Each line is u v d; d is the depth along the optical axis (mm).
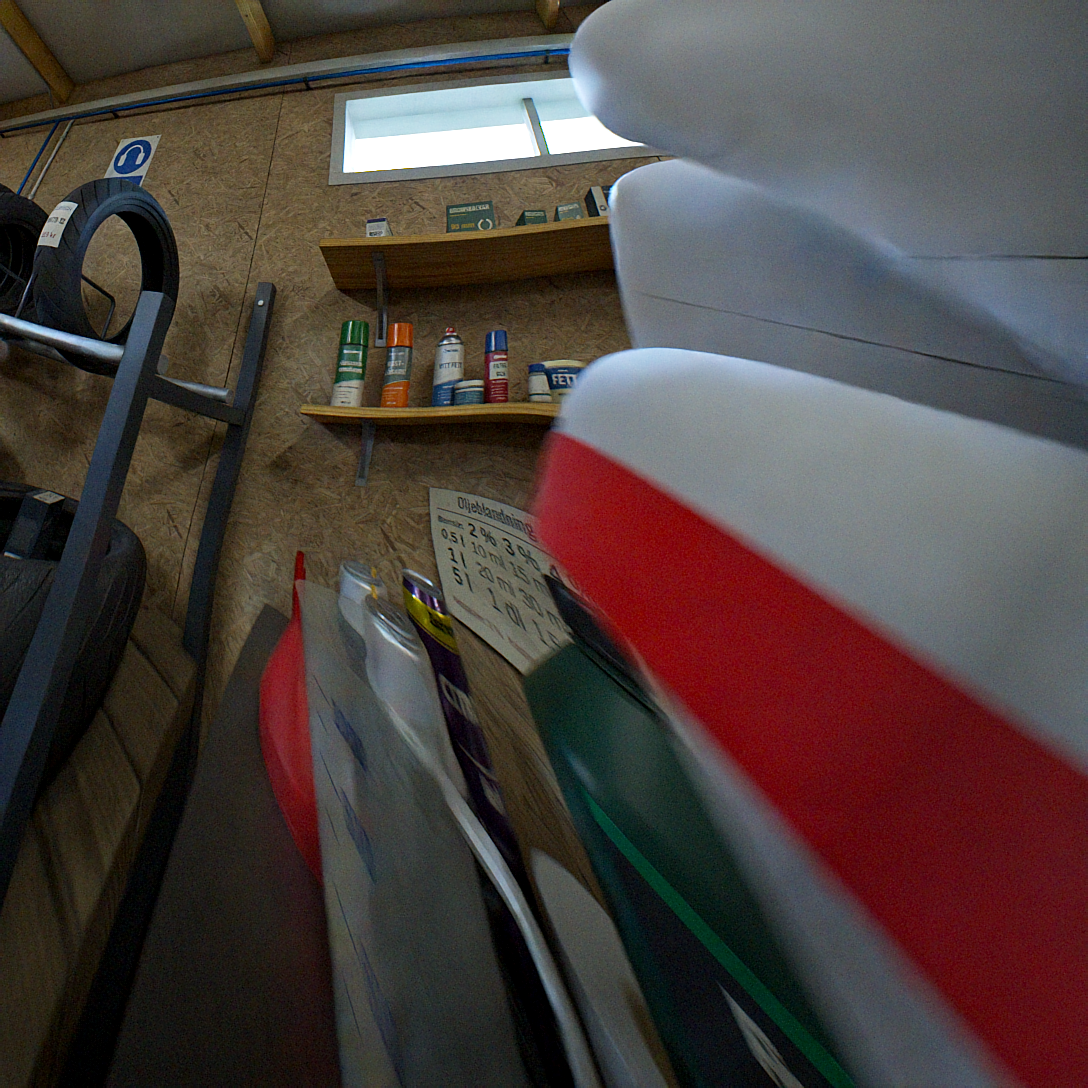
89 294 1309
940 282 94
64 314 719
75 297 736
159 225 1034
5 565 449
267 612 565
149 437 916
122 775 448
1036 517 55
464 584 528
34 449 967
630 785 313
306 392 874
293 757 393
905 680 52
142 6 1836
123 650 543
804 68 96
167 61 2067
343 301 993
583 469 76
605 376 80
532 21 1324
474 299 851
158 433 918
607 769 315
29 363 1198
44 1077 367
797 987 294
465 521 562
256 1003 323
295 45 1771
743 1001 292
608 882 312
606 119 162
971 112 86
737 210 167
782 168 102
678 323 179
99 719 474
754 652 57
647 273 189
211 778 378
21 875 399
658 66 118
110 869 412
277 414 861
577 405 84
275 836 373
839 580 55
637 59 126
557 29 1246
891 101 90
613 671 335
